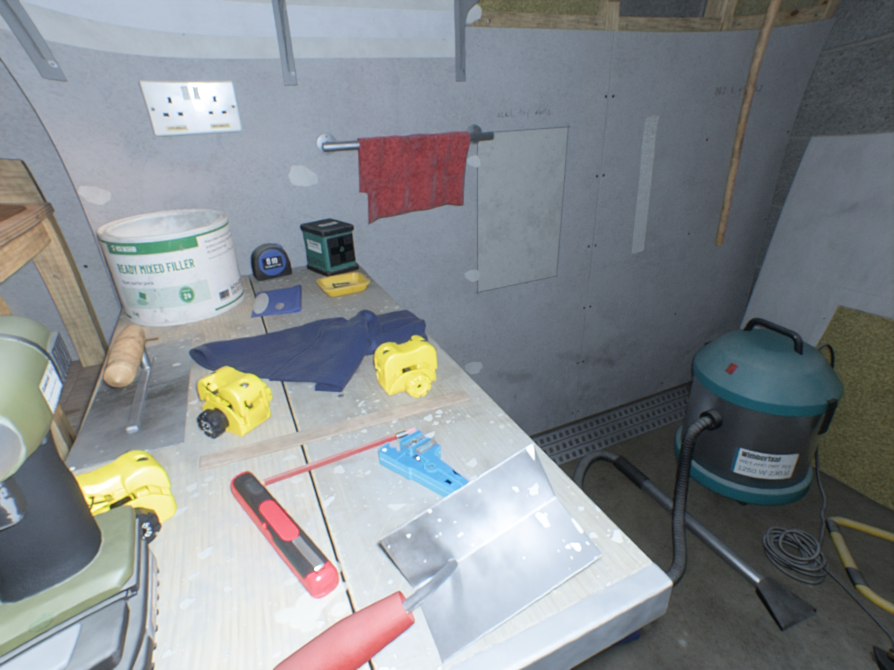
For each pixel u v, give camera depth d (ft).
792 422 4.000
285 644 1.106
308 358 2.242
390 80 3.424
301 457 1.681
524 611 1.164
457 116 3.726
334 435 1.774
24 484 0.951
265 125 3.199
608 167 4.519
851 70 4.960
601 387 5.681
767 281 5.605
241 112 3.113
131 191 3.019
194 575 1.272
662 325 5.723
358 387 2.065
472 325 4.538
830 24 5.011
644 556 1.292
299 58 3.137
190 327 2.646
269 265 3.254
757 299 5.720
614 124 4.368
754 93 4.954
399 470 1.578
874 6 4.850
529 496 1.257
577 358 5.322
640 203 4.855
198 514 1.459
